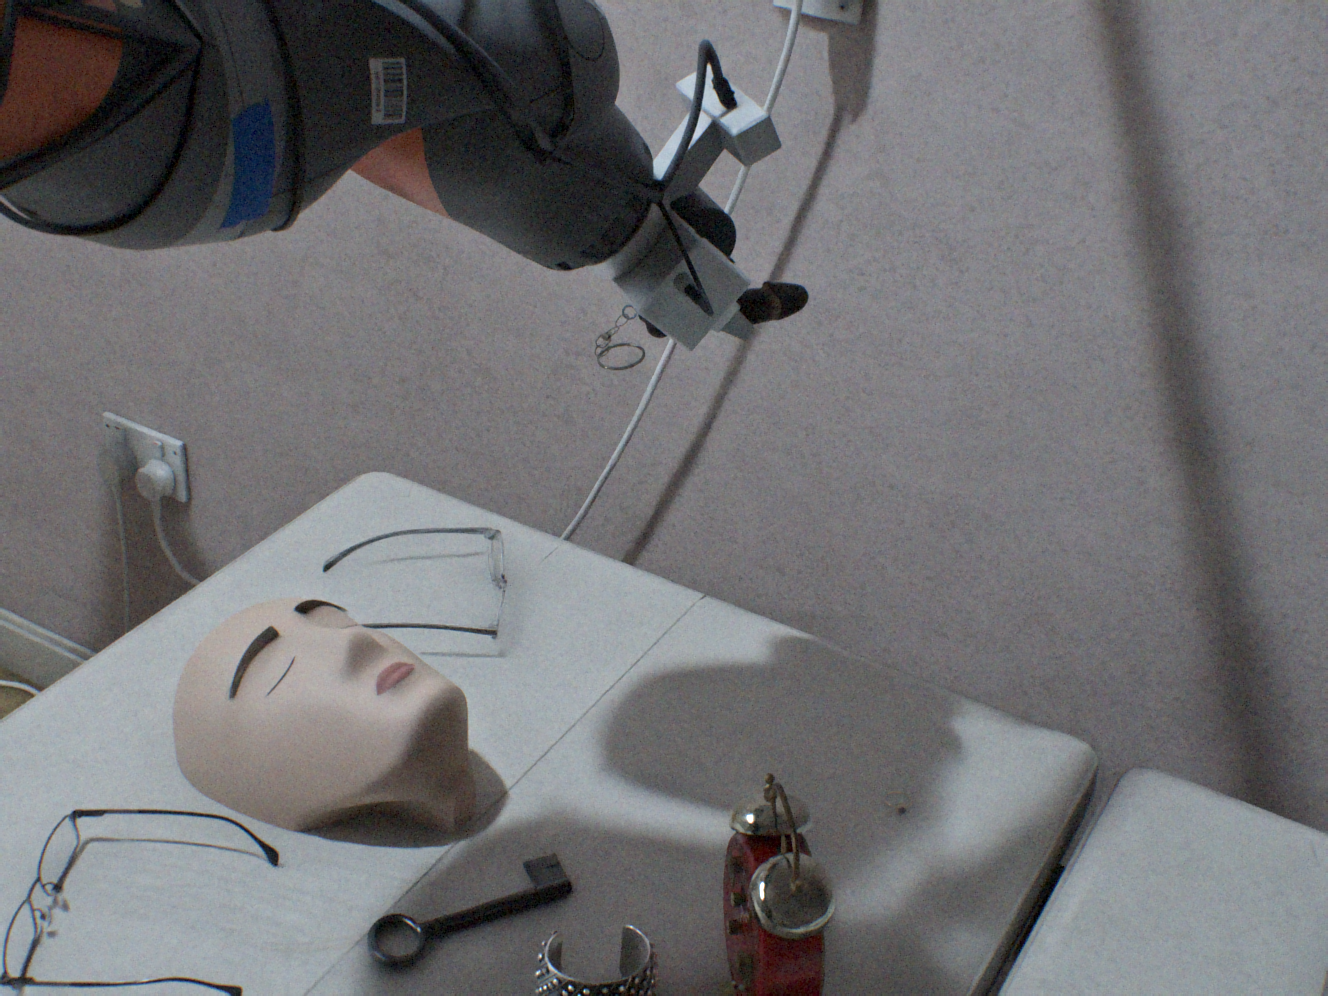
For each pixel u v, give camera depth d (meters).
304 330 1.680
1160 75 1.151
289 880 1.073
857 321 1.356
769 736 1.217
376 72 0.803
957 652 1.450
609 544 1.599
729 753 1.199
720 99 0.999
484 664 1.266
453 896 1.070
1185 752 1.379
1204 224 1.181
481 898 1.070
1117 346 1.253
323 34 0.788
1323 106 1.107
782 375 1.415
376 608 1.316
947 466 1.373
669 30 1.326
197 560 1.933
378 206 1.559
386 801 1.123
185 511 1.904
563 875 1.081
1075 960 1.056
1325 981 1.050
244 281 1.692
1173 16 1.130
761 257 1.375
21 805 1.114
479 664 1.265
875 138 1.278
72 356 1.884
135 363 1.834
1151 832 1.157
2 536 2.113
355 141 0.808
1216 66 1.130
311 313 1.664
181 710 1.124
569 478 1.588
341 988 1.003
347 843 1.103
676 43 1.328
